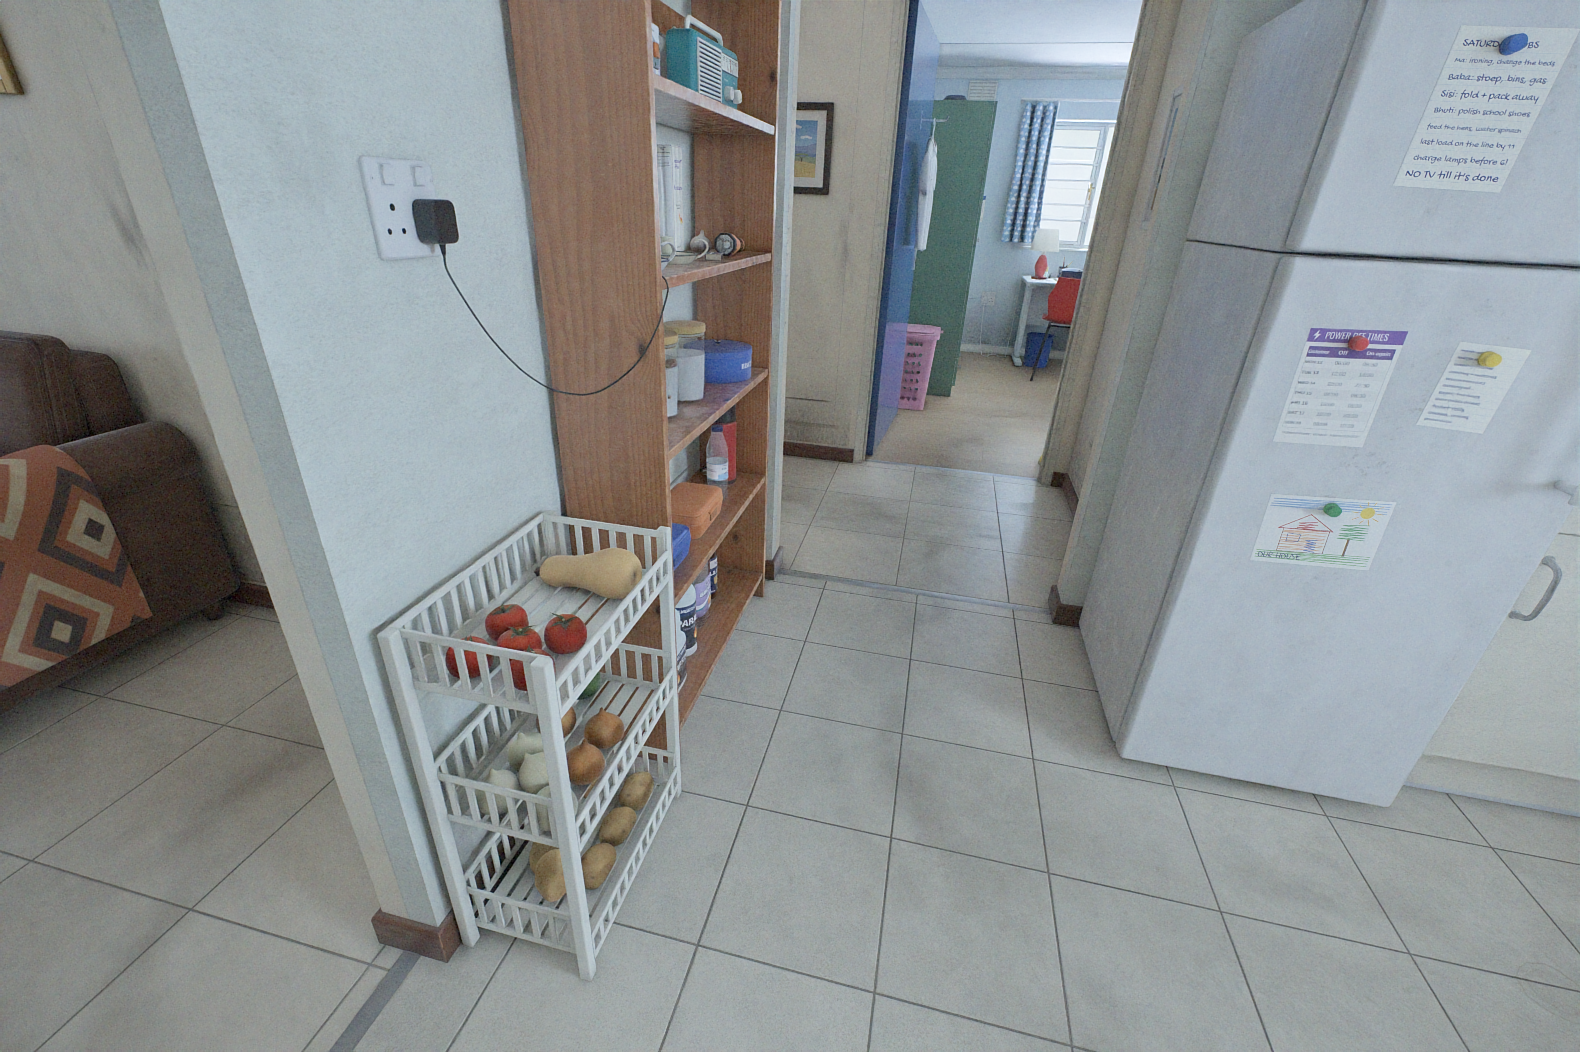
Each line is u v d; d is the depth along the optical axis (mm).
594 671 1017
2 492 1524
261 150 703
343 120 790
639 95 1021
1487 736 1495
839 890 1348
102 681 1821
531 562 1310
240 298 712
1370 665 1406
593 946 1160
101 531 1702
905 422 4279
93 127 1589
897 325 3761
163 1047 1062
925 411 4526
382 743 987
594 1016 1125
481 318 1073
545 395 1279
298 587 885
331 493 843
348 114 795
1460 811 1590
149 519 1831
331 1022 1103
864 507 3055
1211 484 1335
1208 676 1501
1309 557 1342
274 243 729
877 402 3535
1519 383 1142
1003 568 2584
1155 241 1739
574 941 1132
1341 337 1173
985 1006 1162
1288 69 1249
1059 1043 1115
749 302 1909
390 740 1002
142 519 1815
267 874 1333
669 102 1193
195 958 1185
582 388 1255
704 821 1485
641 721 1239
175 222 691
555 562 1213
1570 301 1080
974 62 5326
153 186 679
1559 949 1293
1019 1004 1167
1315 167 1105
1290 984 1215
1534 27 961
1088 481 2090
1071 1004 1170
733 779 1596
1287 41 1269
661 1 1485
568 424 1295
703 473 2122
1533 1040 1146
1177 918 1321
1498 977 1240
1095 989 1194
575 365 1238
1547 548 1238
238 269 698
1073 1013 1157
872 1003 1160
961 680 1962
